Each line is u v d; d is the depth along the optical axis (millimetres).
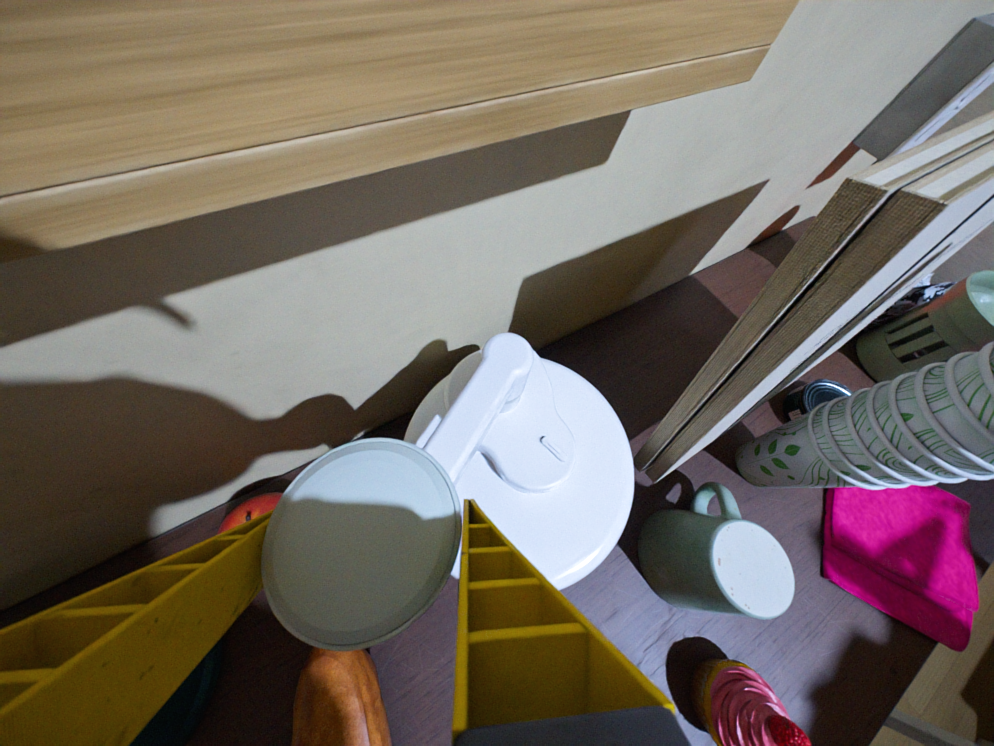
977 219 176
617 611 305
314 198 136
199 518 305
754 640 306
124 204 69
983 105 439
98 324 132
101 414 167
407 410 368
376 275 187
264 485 323
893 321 444
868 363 453
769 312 146
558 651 59
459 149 98
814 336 147
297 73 67
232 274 144
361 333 220
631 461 250
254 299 159
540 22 82
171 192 72
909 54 304
